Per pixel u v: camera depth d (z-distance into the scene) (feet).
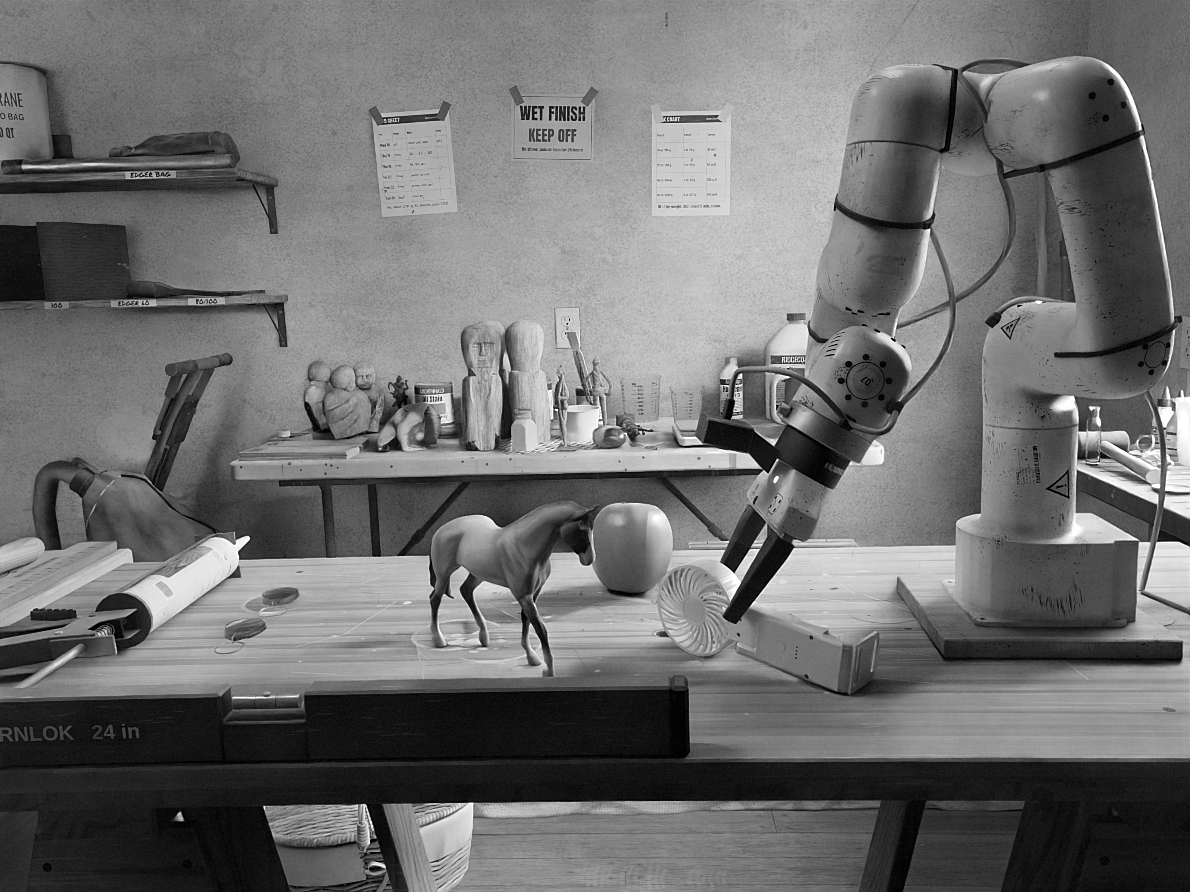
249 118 9.538
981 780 2.370
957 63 9.183
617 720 2.406
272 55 9.440
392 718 2.431
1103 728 2.501
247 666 3.089
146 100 9.556
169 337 9.895
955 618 3.122
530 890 6.441
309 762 2.453
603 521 3.617
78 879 2.709
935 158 2.779
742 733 2.524
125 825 2.594
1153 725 2.511
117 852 2.692
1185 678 2.785
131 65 9.513
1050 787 2.393
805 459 2.859
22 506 10.228
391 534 10.104
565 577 3.886
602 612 3.465
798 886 6.394
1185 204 7.541
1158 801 2.391
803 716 2.609
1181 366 7.603
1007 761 2.361
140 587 3.347
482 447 8.029
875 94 2.764
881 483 9.803
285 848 6.000
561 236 9.575
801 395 2.895
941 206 9.379
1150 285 2.649
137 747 2.471
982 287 9.475
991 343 3.100
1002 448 3.086
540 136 9.434
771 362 9.099
